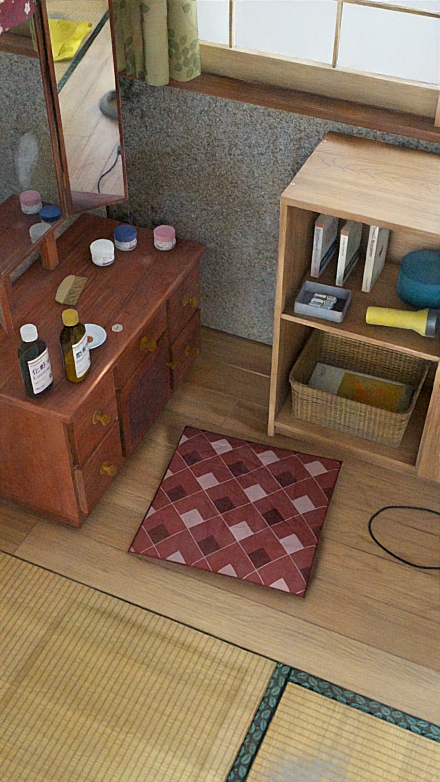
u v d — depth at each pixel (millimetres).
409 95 1923
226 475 2140
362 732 1730
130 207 2412
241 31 2013
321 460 2185
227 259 2389
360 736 1725
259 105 2015
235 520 2043
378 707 1766
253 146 2129
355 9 1876
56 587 1961
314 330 2289
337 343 2328
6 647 1858
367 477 2184
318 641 1868
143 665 1830
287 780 1664
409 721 1746
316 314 1982
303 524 2040
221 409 2348
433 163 1880
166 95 2137
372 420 2135
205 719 1748
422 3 1812
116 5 1932
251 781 1664
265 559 1969
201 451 2196
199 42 2054
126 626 1893
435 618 1908
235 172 2198
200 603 1933
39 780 1664
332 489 2132
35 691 1789
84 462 1935
